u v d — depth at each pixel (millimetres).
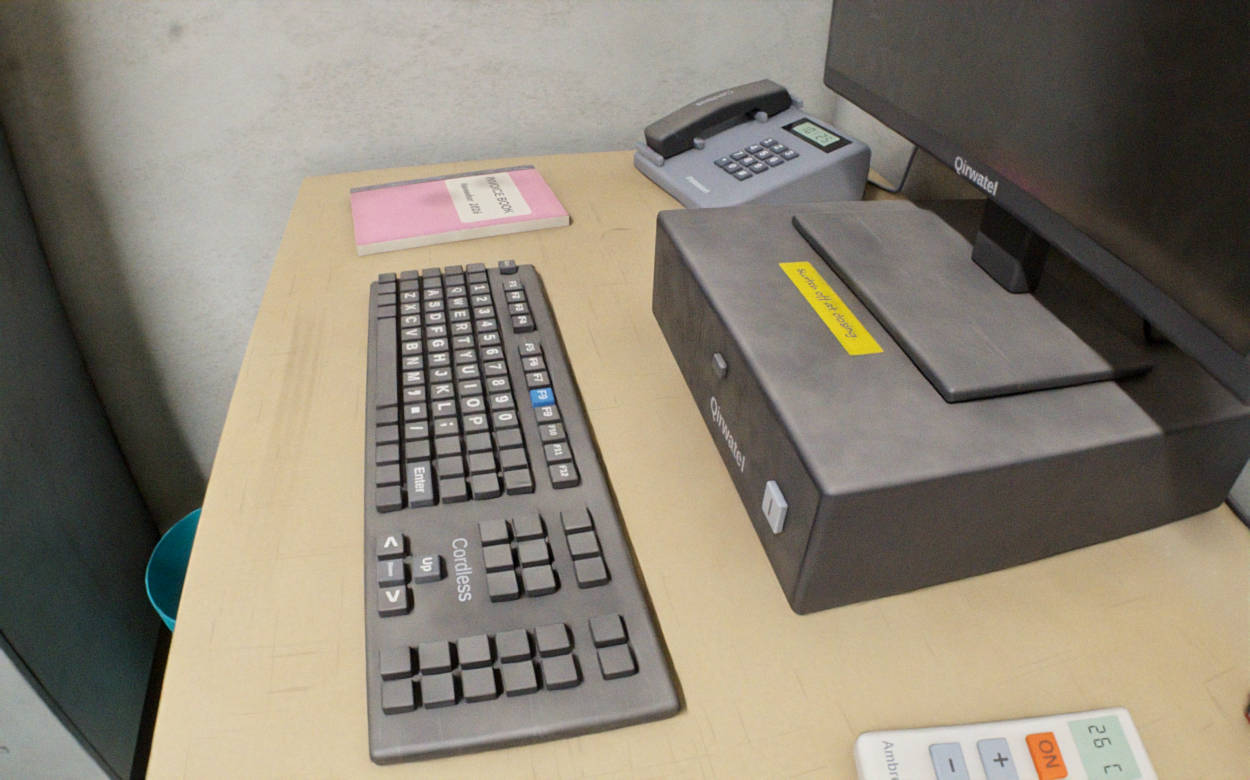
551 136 977
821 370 420
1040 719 329
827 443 371
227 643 380
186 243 953
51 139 828
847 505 351
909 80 493
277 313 645
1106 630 387
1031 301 465
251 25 816
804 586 384
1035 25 363
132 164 875
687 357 546
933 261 504
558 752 341
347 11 833
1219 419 391
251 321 1040
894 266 496
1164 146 296
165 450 1133
